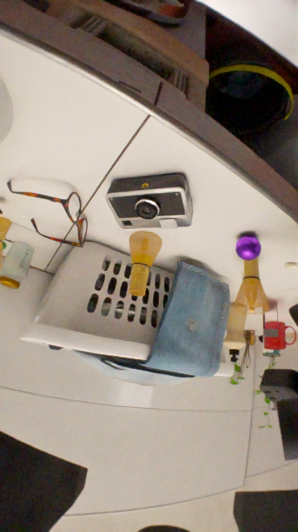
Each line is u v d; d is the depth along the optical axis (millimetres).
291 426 188
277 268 487
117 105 228
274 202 316
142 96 225
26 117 251
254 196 314
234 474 857
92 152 290
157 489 685
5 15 165
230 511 790
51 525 63
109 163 304
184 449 788
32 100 230
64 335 372
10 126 256
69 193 372
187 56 368
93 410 684
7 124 244
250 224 370
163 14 371
